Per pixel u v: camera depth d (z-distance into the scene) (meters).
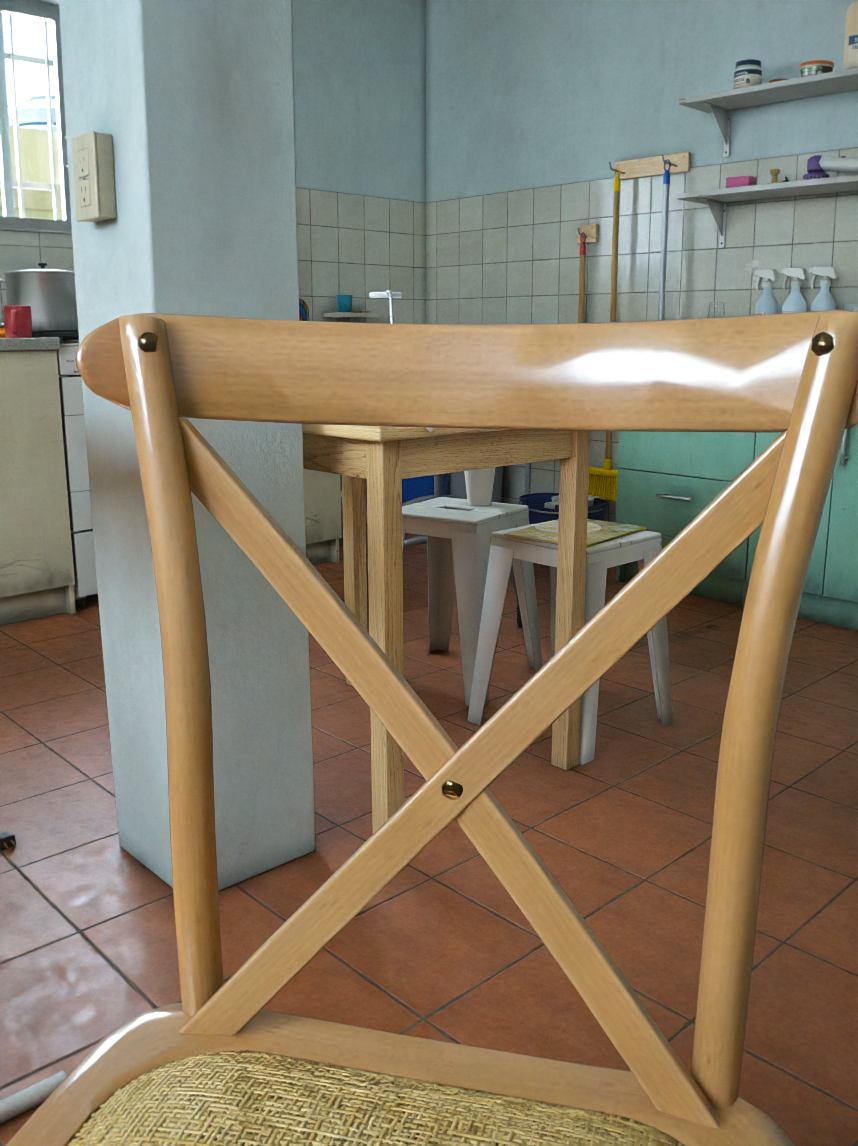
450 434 1.603
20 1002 1.308
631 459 3.454
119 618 1.571
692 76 3.558
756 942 1.447
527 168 4.180
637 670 2.652
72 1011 1.293
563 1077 0.576
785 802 1.891
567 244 4.088
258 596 1.544
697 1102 0.540
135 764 1.617
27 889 1.585
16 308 2.923
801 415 0.498
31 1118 0.540
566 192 4.049
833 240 3.282
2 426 2.911
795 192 3.270
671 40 3.594
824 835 1.762
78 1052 1.216
